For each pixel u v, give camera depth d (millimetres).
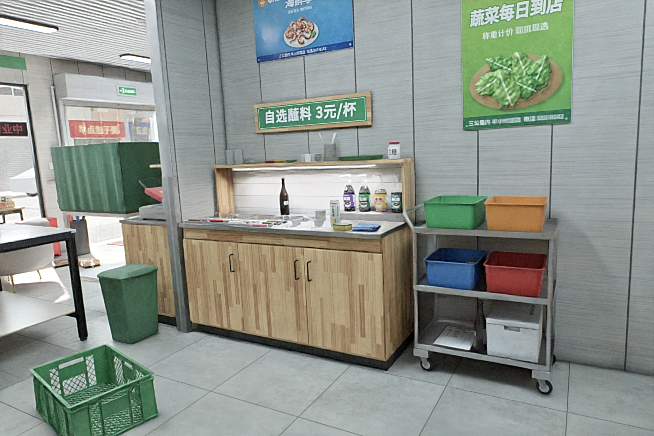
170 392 2590
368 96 3062
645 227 2434
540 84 2566
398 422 2207
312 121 3303
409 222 2575
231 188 3753
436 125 2895
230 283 3157
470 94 2759
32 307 3496
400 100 2984
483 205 2646
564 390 2419
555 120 2558
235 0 3499
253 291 3065
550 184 2632
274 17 3346
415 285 2610
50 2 4325
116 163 3853
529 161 2662
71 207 4299
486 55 2681
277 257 2919
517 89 2628
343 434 2134
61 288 4838
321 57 3216
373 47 3018
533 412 2236
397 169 3044
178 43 3290
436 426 2161
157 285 3612
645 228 2435
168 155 3259
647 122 2359
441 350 2594
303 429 2187
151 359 3027
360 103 3097
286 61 3362
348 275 2680
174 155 3292
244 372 2786
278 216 3405
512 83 2636
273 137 3525
